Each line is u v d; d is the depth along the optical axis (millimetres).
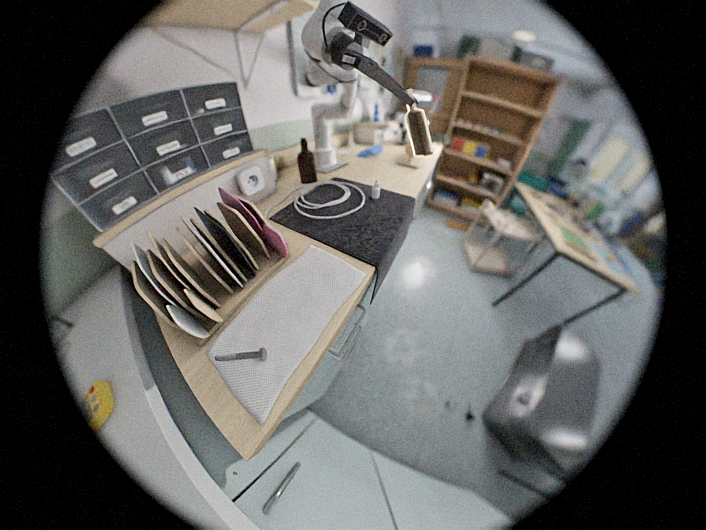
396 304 1175
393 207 488
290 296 281
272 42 391
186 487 67
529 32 924
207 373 178
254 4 188
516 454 419
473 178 1644
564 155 2193
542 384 466
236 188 426
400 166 795
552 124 2218
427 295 1224
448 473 457
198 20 176
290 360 208
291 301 275
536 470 347
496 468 421
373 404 736
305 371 200
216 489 83
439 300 1191
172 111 263
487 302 1159
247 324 239
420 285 1289
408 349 950
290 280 304
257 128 556
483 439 542
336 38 180
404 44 1139
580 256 539
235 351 207
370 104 1184
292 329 240
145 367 157
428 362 886
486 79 1071
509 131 1271
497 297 1186
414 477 384
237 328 232
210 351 200
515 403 520
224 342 214
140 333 222
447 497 277
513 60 851
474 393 726
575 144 1856
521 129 1183
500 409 567
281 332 236
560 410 361
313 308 267
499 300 1061
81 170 142
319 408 715
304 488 173
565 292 1163
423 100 1547
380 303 1181
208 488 78
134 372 135
